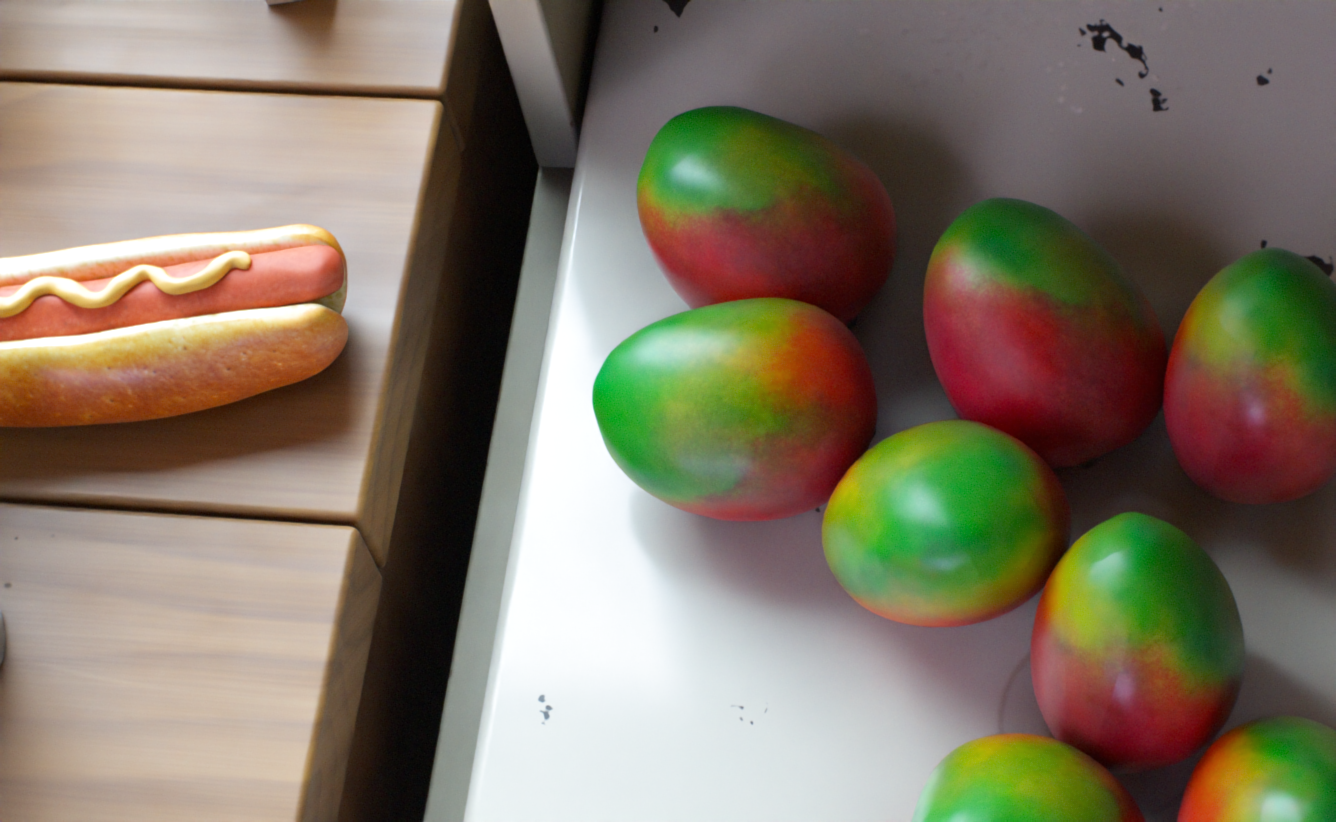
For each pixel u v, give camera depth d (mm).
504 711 942
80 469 952
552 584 961
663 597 953
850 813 911
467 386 1076
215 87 1018
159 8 1033
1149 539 844
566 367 997
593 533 967
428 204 989
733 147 952
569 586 959
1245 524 939
